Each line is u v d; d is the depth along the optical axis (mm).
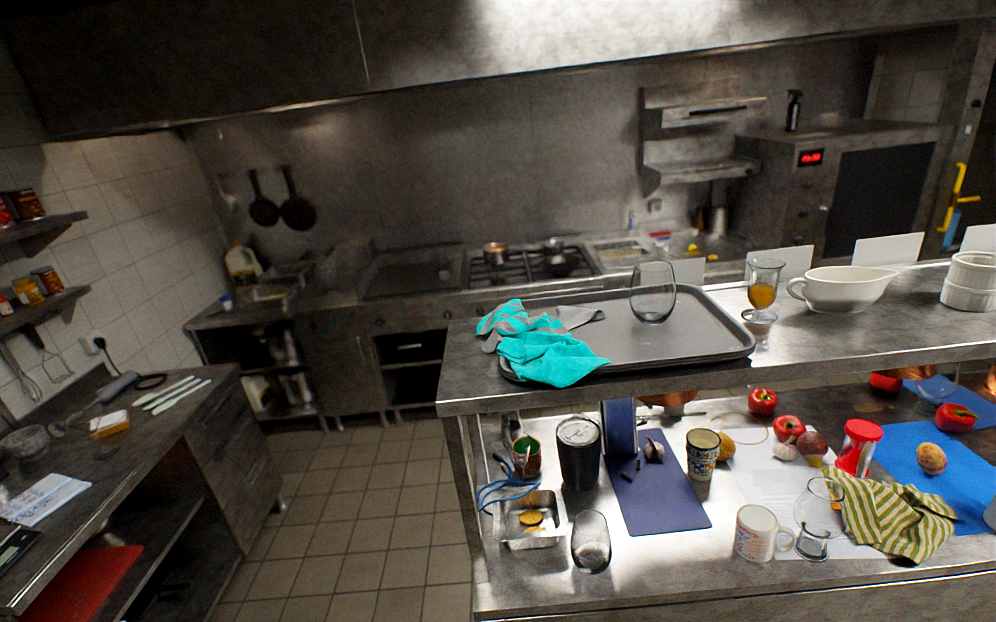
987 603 1015
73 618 1492
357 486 2655
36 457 1677
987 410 1334
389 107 2916
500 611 994
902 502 1044
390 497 2550
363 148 3019
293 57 1926
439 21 1878
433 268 3125
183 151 2952
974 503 1074
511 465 1379
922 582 975
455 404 831
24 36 1875
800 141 2396
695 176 2715
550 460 1378
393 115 2937
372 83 1972
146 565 1671
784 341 870
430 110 2927
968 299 878
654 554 1063
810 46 2798
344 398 2995
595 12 1871
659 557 1055
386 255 3255
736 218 3067
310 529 2410
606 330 962
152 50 1907
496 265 3036
